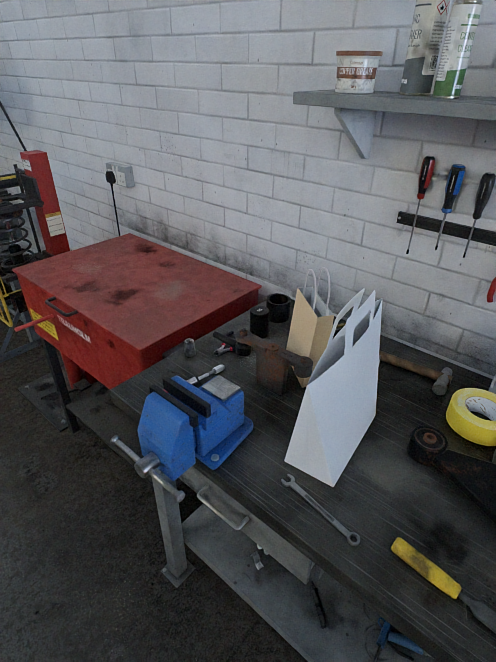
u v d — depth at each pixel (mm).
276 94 1202
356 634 1183
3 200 1751
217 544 1398
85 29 1625
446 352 1184
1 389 2331
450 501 785
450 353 1177
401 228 1122
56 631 1349
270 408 989
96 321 1281
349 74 891
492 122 895
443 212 1009
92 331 1334
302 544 722
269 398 1019
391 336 1282
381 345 1218
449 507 775
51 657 1291
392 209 1117
